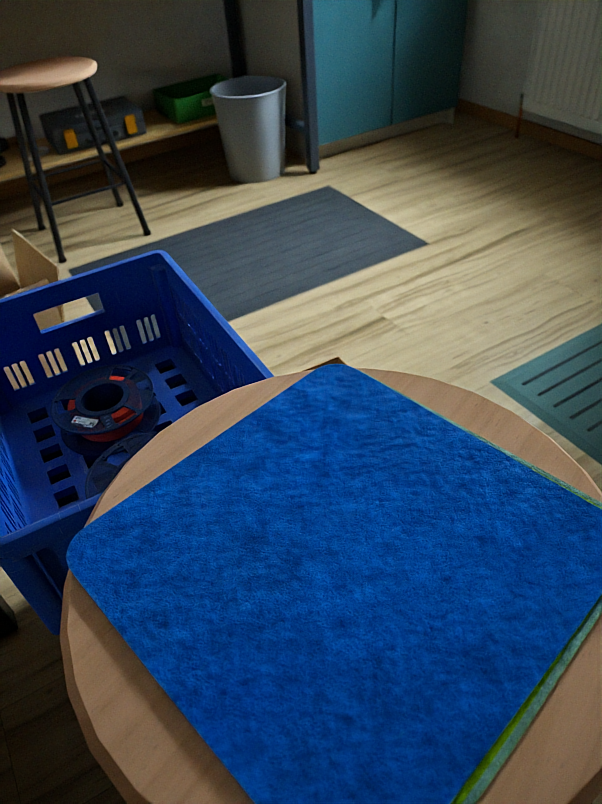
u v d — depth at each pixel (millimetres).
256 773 248
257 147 2186
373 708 264
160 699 277
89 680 285
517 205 2016
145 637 295
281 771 248
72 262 1921
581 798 239
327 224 1987
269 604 305
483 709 261
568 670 274
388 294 1664
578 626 285
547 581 304
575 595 297
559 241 1822
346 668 278
